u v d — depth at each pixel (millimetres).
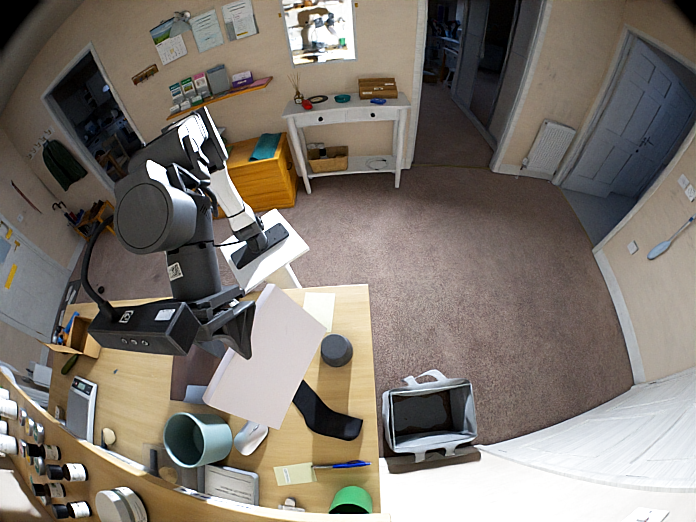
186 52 960
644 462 257
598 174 1783
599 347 1320
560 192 2075
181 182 172
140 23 585
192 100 1224
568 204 1991
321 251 1814
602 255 1576
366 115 1463
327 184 2159
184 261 201
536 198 2019
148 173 125
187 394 546
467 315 1531
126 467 167
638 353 1138
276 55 1188
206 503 156
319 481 460
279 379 342
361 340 612
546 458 658
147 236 135
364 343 608
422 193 2050
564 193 2071
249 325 292
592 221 1885
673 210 725
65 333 601
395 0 857
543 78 1184
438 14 3092
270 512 164
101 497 105
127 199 124
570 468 461
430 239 1817
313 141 1919
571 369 1286
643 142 1131
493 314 1520
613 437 535
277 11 881
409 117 1728
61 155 1115
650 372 980
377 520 155
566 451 648
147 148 168
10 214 830
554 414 1172
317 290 681
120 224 126
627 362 1218
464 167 2223
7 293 882
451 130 2594
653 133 1112
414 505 557
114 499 112
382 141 1952
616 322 1384
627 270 1295
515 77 1598
